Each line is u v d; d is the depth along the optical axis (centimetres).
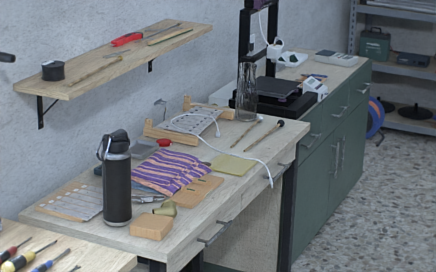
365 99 420.9
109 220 225.7
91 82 234.0
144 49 267.1
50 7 241.4
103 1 266.8
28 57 236.2
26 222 232.5
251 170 265.3
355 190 445.6
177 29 292.4
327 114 362.3
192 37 287.0
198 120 295.8
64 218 231.1
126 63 252.1
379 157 489.3
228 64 367.8
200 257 342.4
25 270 204.1
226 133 295.0
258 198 334.3
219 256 351.8
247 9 324.8
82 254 212.6
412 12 489.9
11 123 234.5
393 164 479.9
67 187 247.2
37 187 251.8
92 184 252.6
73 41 255.6
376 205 428.9
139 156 270.5
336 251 382.9
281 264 325.9
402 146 506.5
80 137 269.1
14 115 235.1
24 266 205.9
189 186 250.1
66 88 228.6
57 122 255.6
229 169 264.3
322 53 412.4
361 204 429.7
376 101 508.5
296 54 418.5
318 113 349.7
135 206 239.4
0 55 211.9
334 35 508.0
